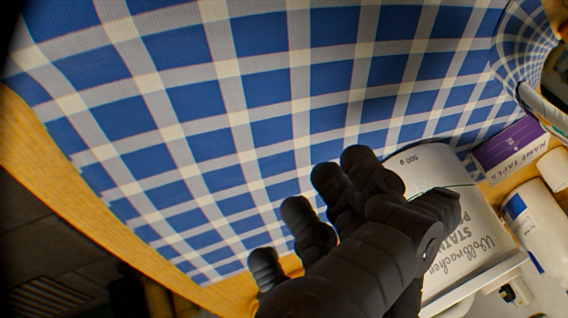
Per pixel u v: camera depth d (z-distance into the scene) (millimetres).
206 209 185
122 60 87
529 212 586
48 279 893
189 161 148
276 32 127
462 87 247
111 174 117
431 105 244
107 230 141
